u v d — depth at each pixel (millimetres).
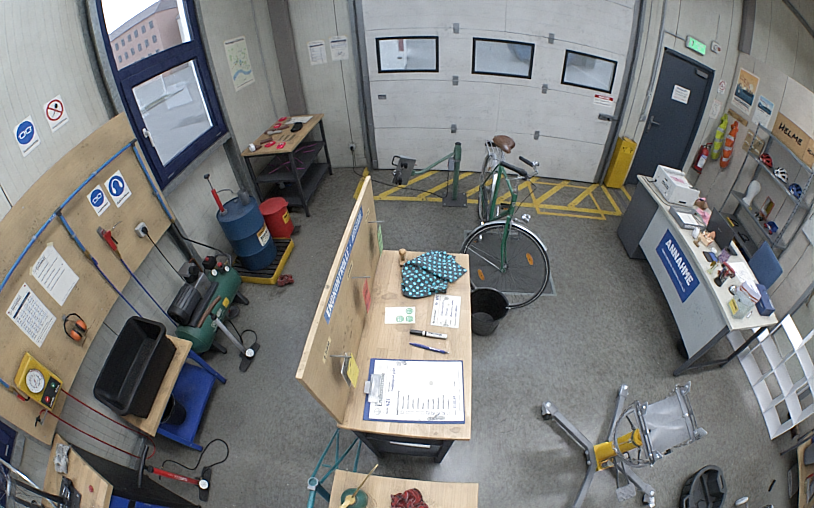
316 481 887
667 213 1957
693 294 1633
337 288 803
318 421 1788
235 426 1729
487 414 1776
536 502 1333
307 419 1796
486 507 1358
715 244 1676
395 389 946
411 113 3317
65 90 829
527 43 2512
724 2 1214
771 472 732
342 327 861
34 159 748
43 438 617
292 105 3320
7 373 497
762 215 1844
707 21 1564
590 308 2274
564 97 2871
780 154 1434
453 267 1299
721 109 2300
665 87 2485
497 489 1429
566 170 3551
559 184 3583
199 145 2131
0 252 533
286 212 2893
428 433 842
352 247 931
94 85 1045
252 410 1823
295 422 1778
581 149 3295
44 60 571
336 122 3564
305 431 1737
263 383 1972
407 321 1132
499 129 3316
